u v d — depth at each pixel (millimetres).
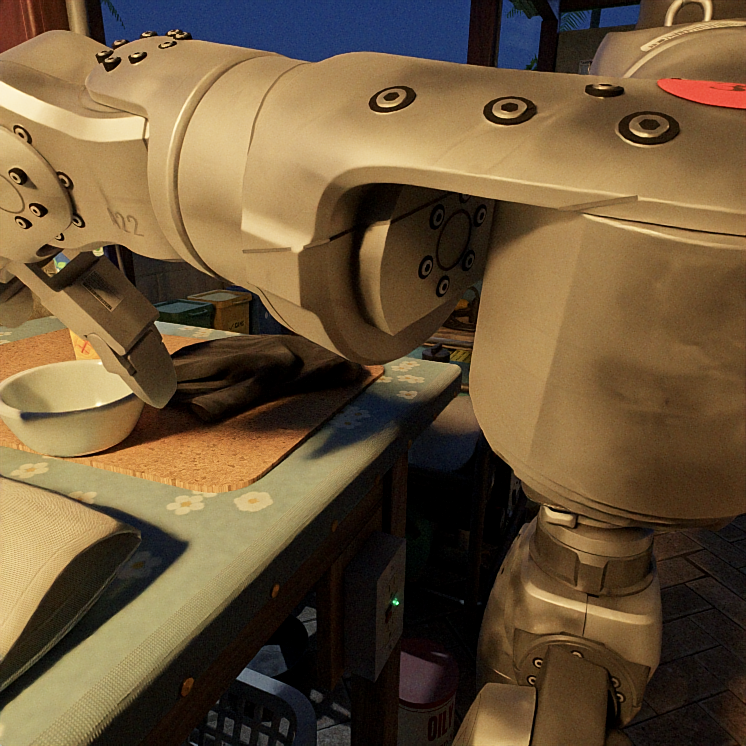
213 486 360
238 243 125
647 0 339
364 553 578
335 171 94
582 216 80
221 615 273
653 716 1215
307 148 99
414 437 504
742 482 91
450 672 1095
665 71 155
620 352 84
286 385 505
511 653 612
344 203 101
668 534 1838
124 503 347
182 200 132
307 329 122
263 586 303
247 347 581
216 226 128
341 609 565
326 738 1146
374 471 427
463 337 1985
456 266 128
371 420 474
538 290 91
